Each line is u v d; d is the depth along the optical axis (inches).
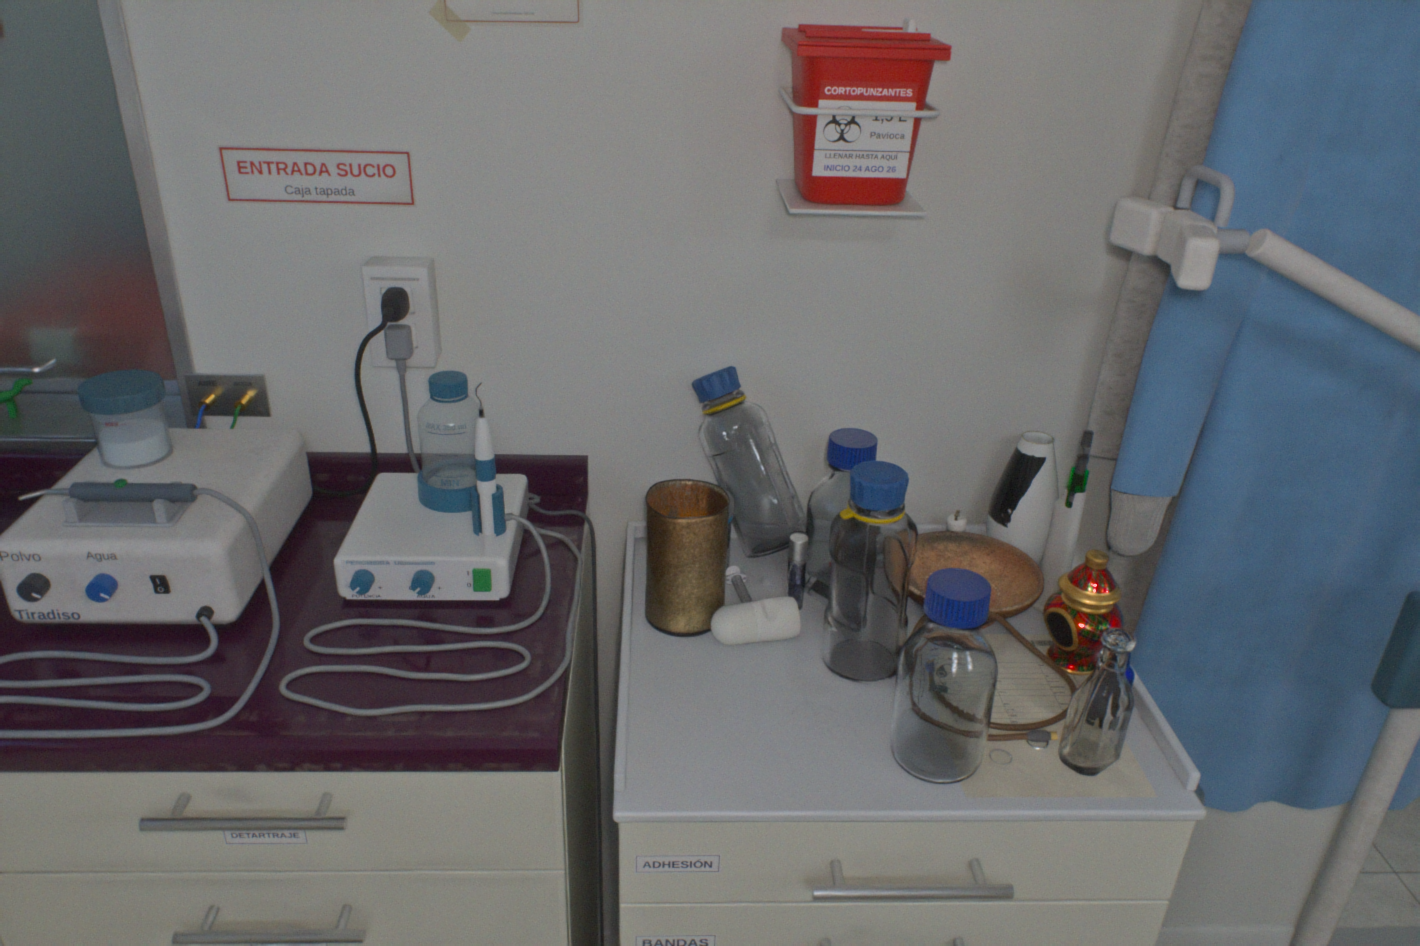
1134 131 44.55
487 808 37.42
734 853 36.13
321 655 38.66
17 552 37.57
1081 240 46.63
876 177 40.13
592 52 42.38
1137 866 37.11
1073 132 44.48
